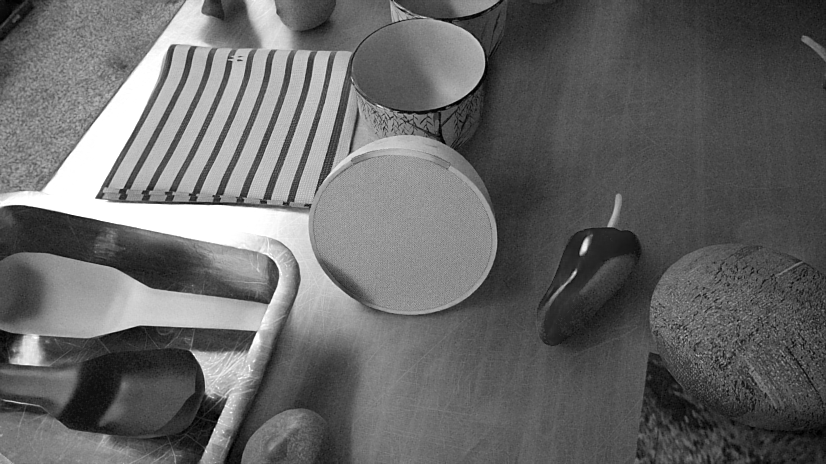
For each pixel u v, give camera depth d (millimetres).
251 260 316
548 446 289
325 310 337
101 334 325
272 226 373
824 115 399
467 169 293
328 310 337
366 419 301
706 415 291
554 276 319
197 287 345
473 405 302
